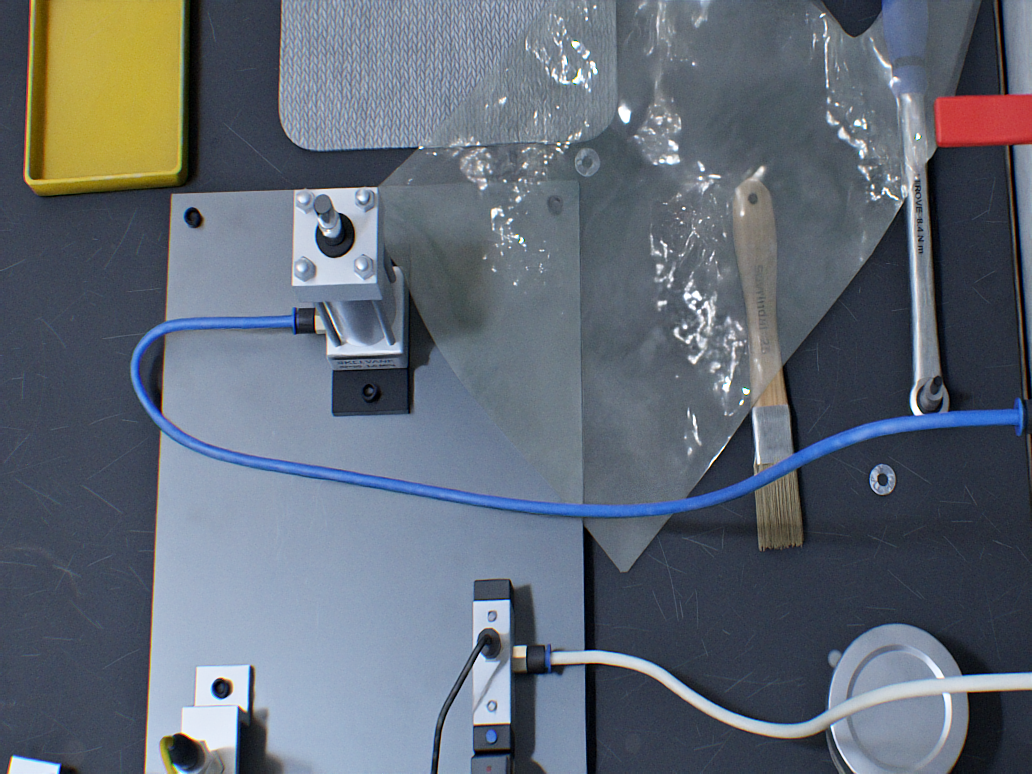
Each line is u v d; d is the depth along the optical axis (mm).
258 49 1281
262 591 1171
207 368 1209
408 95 1268
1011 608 1182
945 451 1208
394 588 1172
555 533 1181
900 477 1204
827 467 1206
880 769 1098
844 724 1105
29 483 1204
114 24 1283
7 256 1243
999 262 1241
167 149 1259
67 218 1250
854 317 1232
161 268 1241
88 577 1188
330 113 1265
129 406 1217
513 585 1172
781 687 1170
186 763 1046
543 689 1156
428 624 1166
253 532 1181
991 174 1257
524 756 1145
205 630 1165
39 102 1265
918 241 1224
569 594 1171
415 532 1181
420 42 1278
